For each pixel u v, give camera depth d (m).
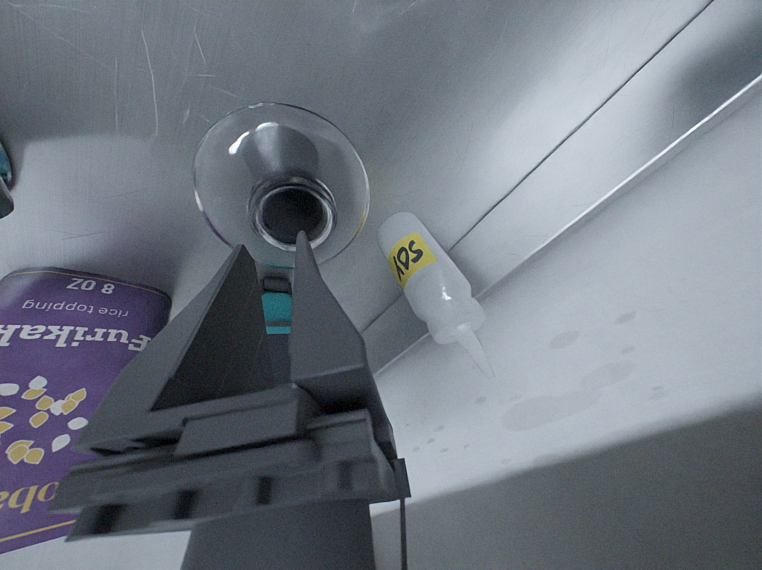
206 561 0.058
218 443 0.055
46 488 0.152
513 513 0.257
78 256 0.212
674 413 0.195
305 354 0.066
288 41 0.154
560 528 0.228
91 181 0.177
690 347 0.196
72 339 0.190
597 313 0.242
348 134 0.204
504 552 0.255
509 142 0.256
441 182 0.268
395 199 0.266
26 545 0.141
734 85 0.191
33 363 0.172
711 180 0.207
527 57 0.202
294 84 0.170
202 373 0.079
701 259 0.202
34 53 0.130
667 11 0.208
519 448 0.265
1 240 0.187
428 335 0.357
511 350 0.293
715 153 0.209
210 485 0.057
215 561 0.057
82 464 0.062
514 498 0.259
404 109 0.203
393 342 0.401
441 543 0.303
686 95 0.210
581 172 0.255
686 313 0.201
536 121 0.247
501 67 0.201
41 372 0.172
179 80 0.153
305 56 0.162
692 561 0.175
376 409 0.085
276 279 0.291
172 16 0.134
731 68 0.194
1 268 0.201
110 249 0.216
